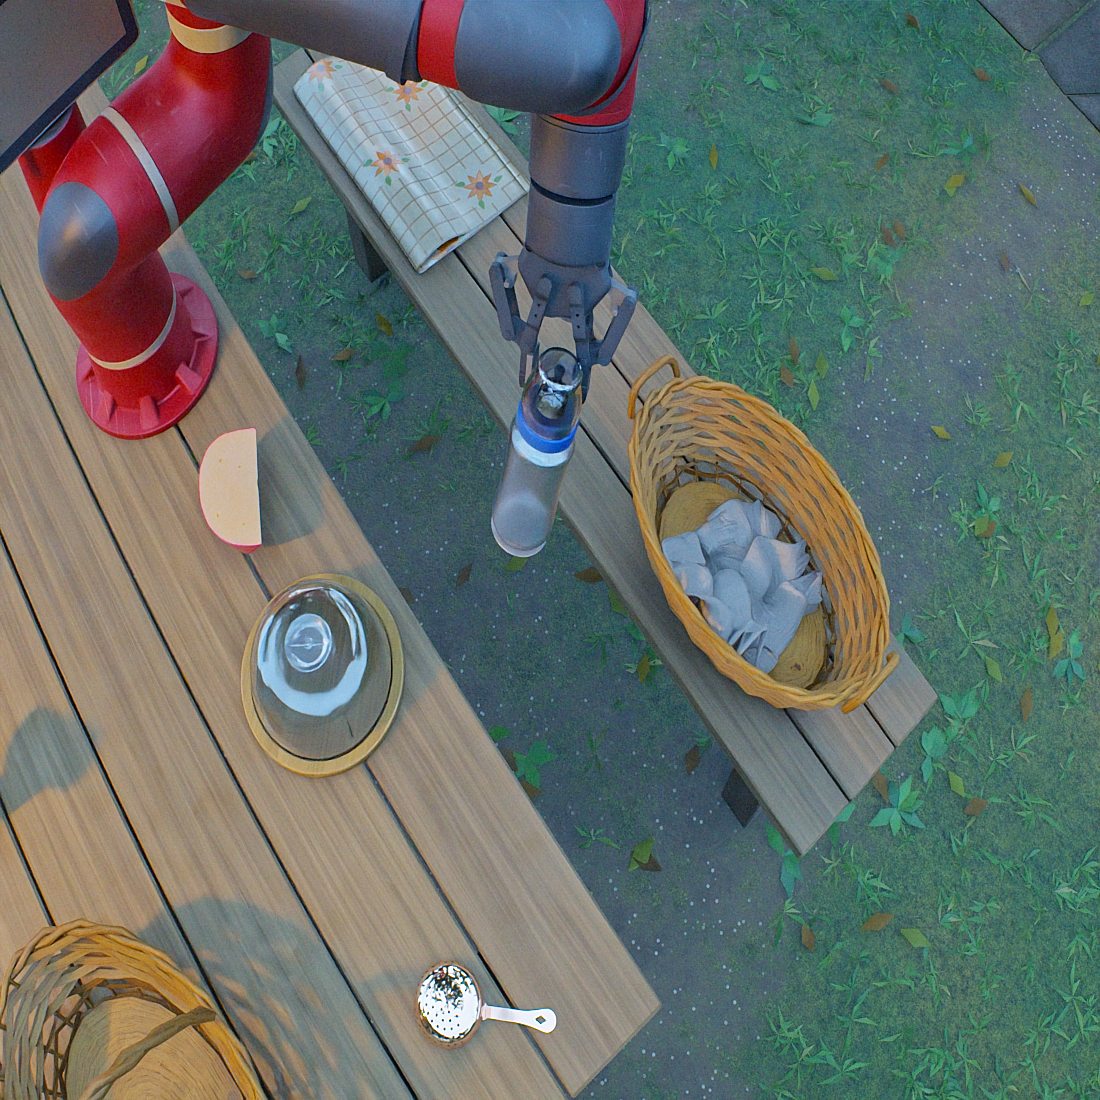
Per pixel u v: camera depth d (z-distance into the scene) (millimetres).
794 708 1568
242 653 1268
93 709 1241
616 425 1719
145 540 1315
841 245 2389
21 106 990
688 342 2296
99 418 1360
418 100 1936
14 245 1470
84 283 1096
